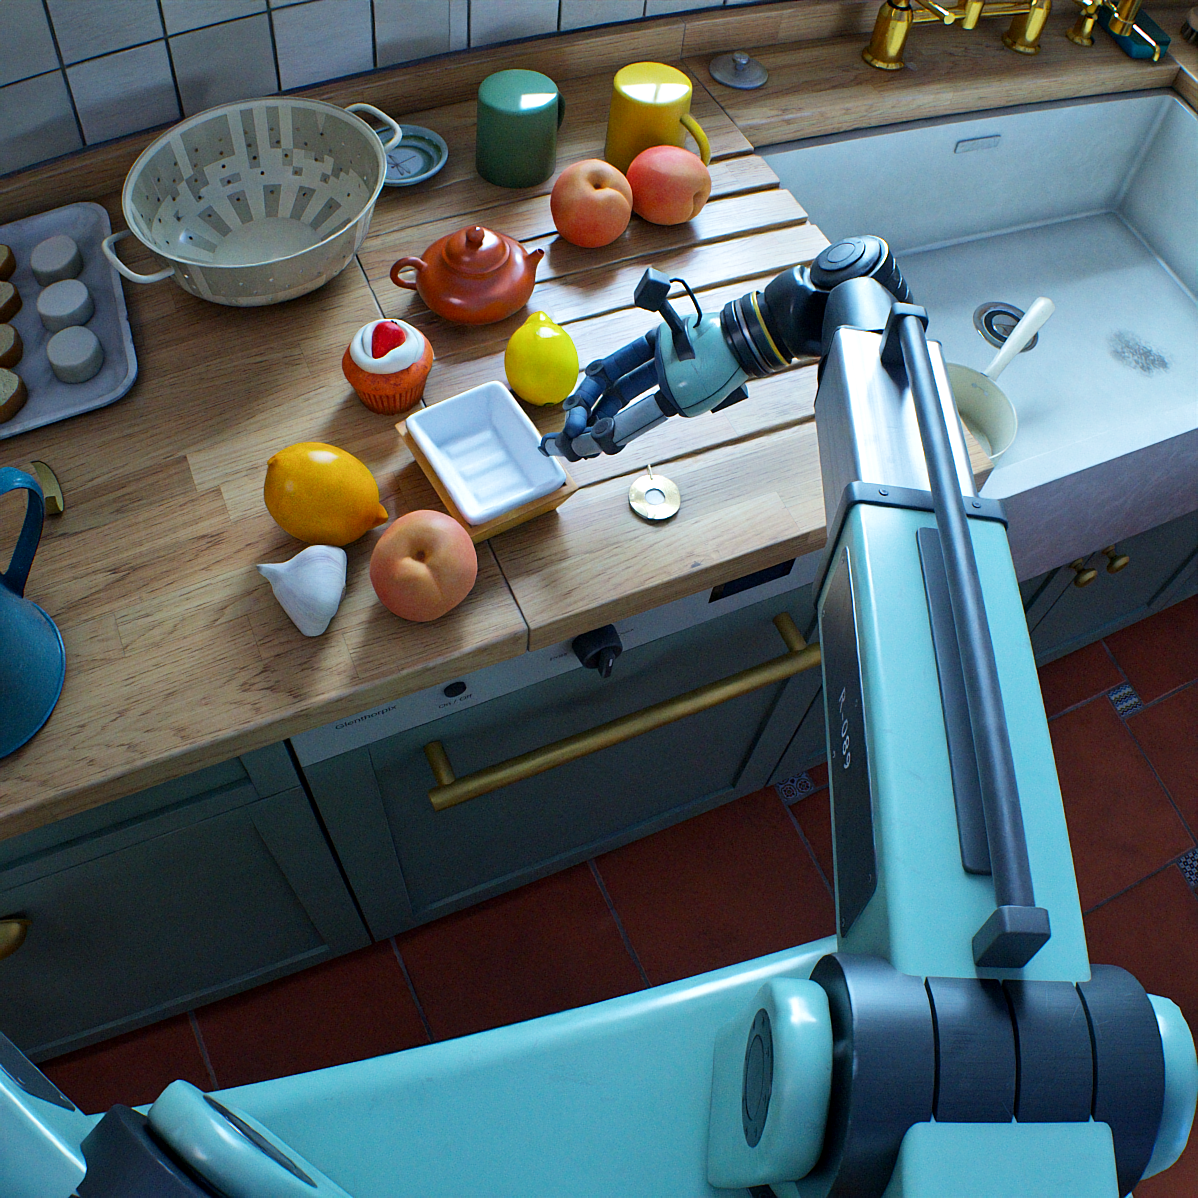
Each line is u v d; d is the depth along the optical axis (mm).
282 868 1166
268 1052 1563
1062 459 1063
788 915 1720
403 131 1127
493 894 1581
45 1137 365
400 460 950
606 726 1069
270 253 1039
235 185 1054
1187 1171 1553
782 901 1730
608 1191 526
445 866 1410
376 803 1121
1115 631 1876
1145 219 1550
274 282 938
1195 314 1504
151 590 876
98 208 1054
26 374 966
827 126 1251
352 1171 521
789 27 1267
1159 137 1461
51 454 930
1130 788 1859
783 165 1263
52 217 1050
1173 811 1844
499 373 1001
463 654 874
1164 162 1472
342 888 1297
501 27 1143
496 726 1104
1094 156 1471
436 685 955
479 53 1152
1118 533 1296
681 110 1076
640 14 1197
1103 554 1451
